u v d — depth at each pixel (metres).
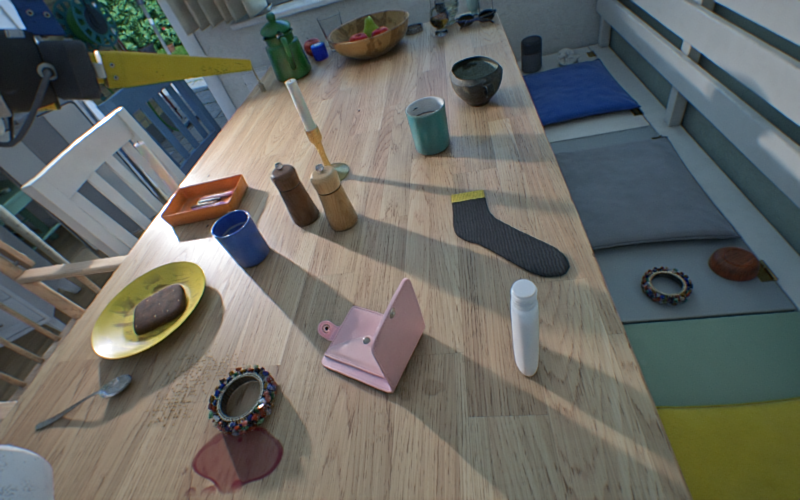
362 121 1.016
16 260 0.929
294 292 0.634
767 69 0.730
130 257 0.826
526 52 1.550
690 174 0.957
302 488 0.422
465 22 1.297
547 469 0.380
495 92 0.885
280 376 0.528
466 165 0.767
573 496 0.360
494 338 0.491
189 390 0.548
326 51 1.458
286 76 1.353
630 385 0.415
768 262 0.781
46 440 0.547
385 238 0.673
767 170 0.763
